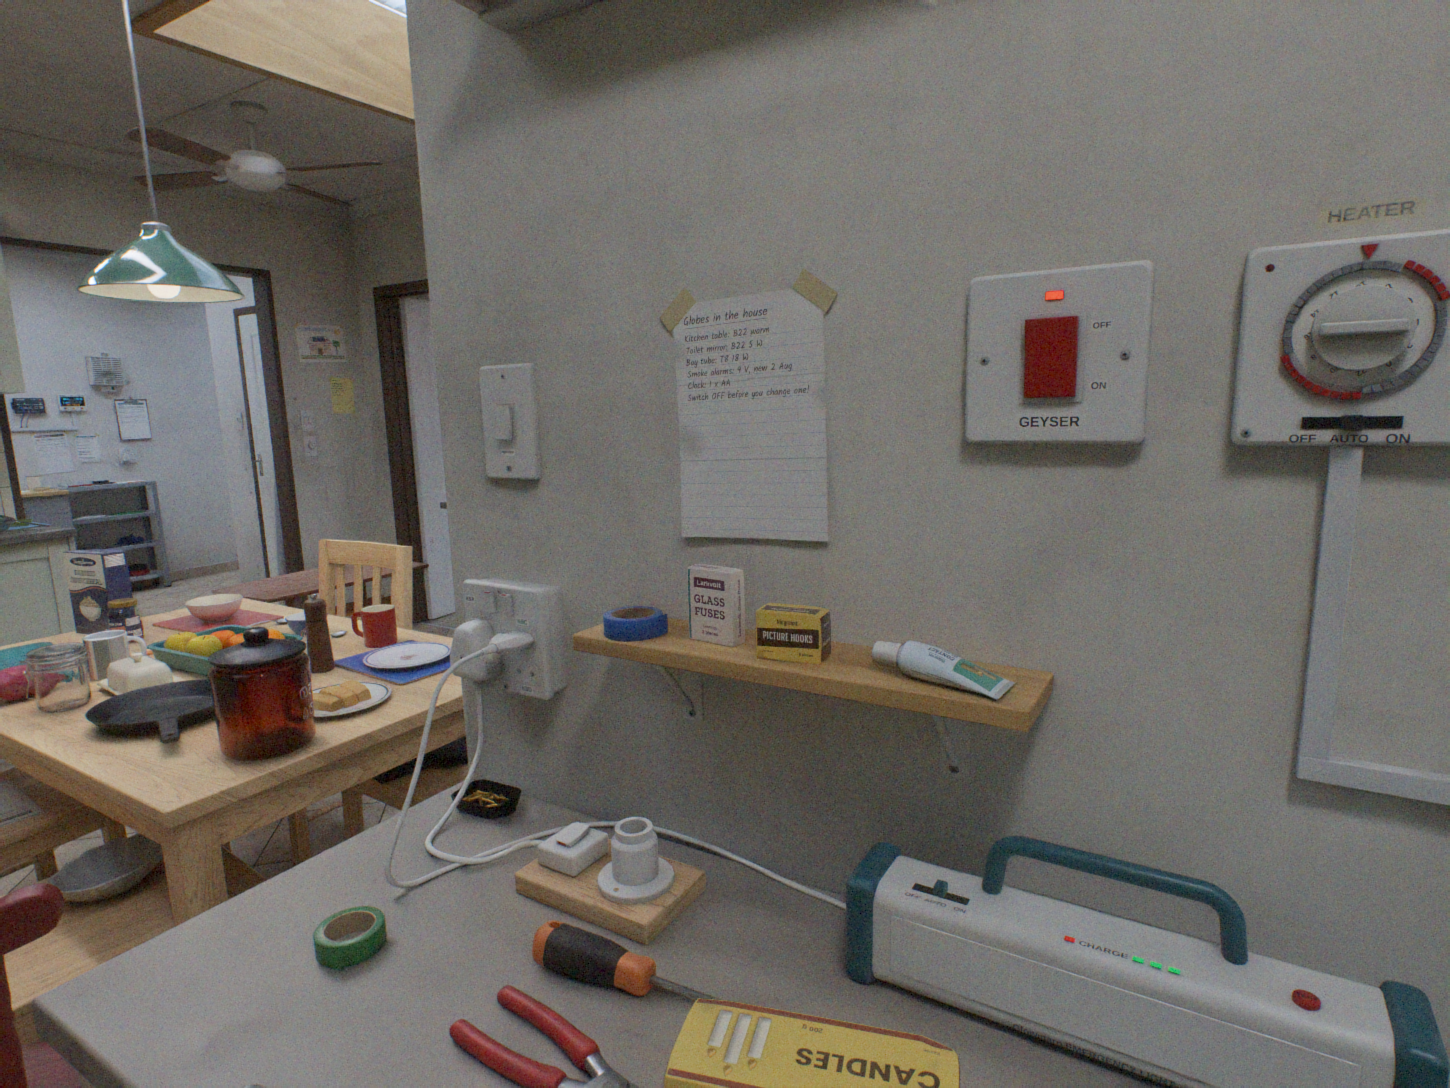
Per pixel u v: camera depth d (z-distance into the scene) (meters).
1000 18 0.558
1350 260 0.471
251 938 0.682
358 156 3.894
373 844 0.826
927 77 0.589
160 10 2.414
